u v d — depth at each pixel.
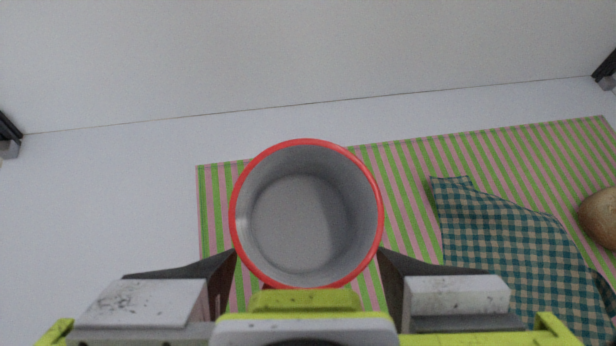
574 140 0.579
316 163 0.242
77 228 0.453
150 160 0.510
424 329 0.133
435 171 0.531
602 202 0.466
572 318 0.421
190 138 0.533
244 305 0.420
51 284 0.417
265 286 0.199
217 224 0.468
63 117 0.506
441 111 0.592
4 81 0.438
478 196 0.468
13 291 0.410
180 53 0.456
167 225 0.463
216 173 0.506
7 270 0.421
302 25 0.457
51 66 0.435
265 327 0.106
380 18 0.470
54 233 0.448
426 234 0.480
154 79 0.482
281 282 0.187
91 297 0.413
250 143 0.536
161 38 0.433
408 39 0.509
